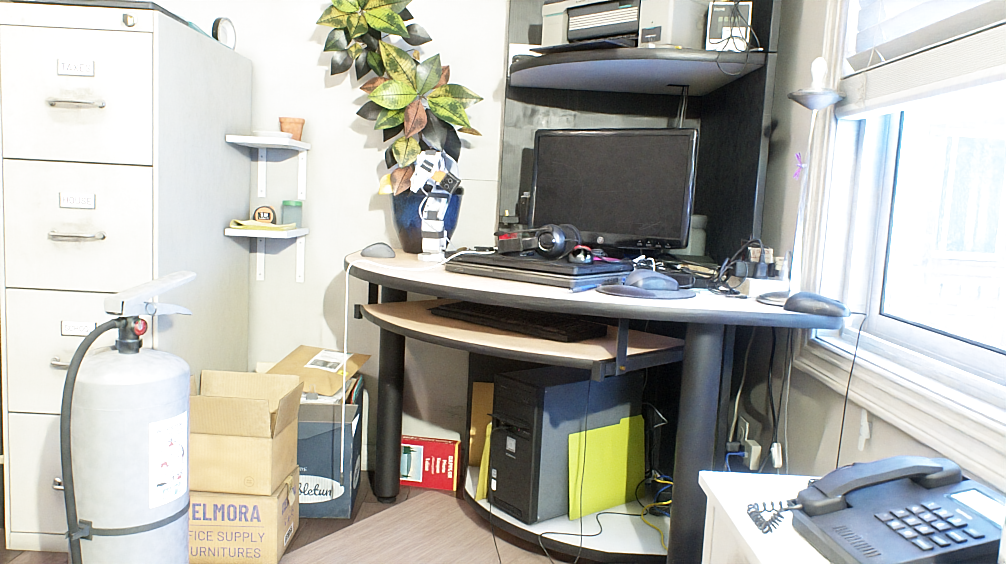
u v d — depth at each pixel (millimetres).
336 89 2495
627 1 1945
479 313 1898
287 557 1984
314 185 2531
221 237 2278
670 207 1946
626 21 1938
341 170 2525
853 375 1449
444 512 2312
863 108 1465
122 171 1844
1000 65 1056
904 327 1477
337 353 2474
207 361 2219
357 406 2195
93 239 1863
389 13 2230
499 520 2051
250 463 1906
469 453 2433
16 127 1833
